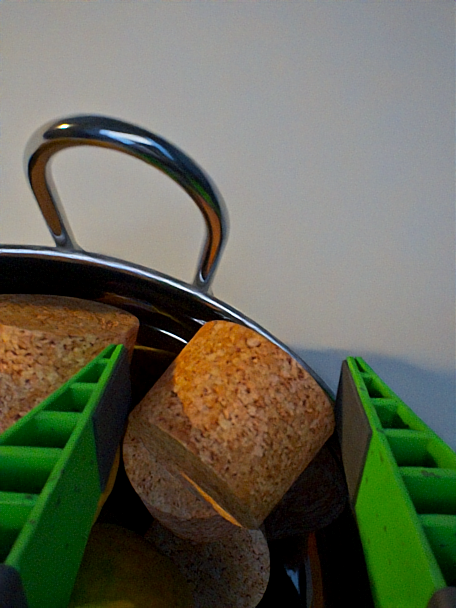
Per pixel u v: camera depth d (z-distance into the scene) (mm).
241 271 227
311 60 230
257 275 227
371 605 185
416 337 230
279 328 227
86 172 223
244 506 117
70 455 92
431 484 93
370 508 103
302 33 230
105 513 220
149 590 145
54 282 184
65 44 224
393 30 232
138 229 224
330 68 230
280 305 227
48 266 162
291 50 229
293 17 230
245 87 228
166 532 186
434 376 231
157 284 146
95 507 111
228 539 185
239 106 228
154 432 126
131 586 143
